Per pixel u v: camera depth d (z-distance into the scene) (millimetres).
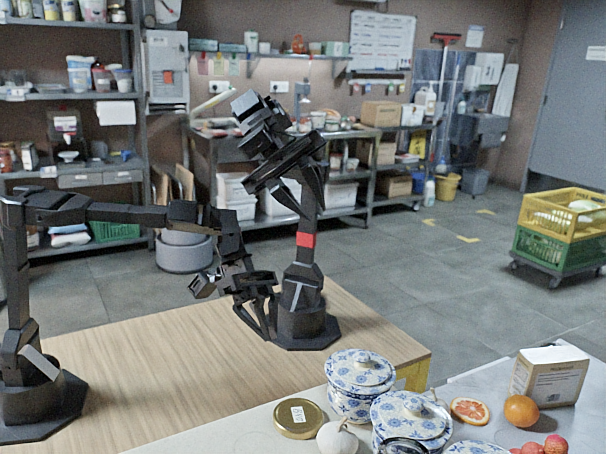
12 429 898
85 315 2785
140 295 3027
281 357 1153
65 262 3415
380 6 4389
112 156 3575
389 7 4438
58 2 3209
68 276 3221
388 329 1289
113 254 3574
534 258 3438
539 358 920
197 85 3840
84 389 1007
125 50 3483
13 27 3139
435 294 3212
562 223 3279
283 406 795
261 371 1101
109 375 1066
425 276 3460
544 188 5447
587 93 4893
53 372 932
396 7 4474
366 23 4361
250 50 3747
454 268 3612
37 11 3041
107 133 3641
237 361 1132
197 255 3313
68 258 3478
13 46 3174
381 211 4786
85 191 3709
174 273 3312
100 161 3418
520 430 895
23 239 846
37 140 3431
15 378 892
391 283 3338
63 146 3526
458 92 5202
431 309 3028
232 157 3450
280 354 1164
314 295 1202
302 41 4141
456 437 871
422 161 4596
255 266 3489
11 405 890
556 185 5319
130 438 902
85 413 956
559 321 2958
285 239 3993
